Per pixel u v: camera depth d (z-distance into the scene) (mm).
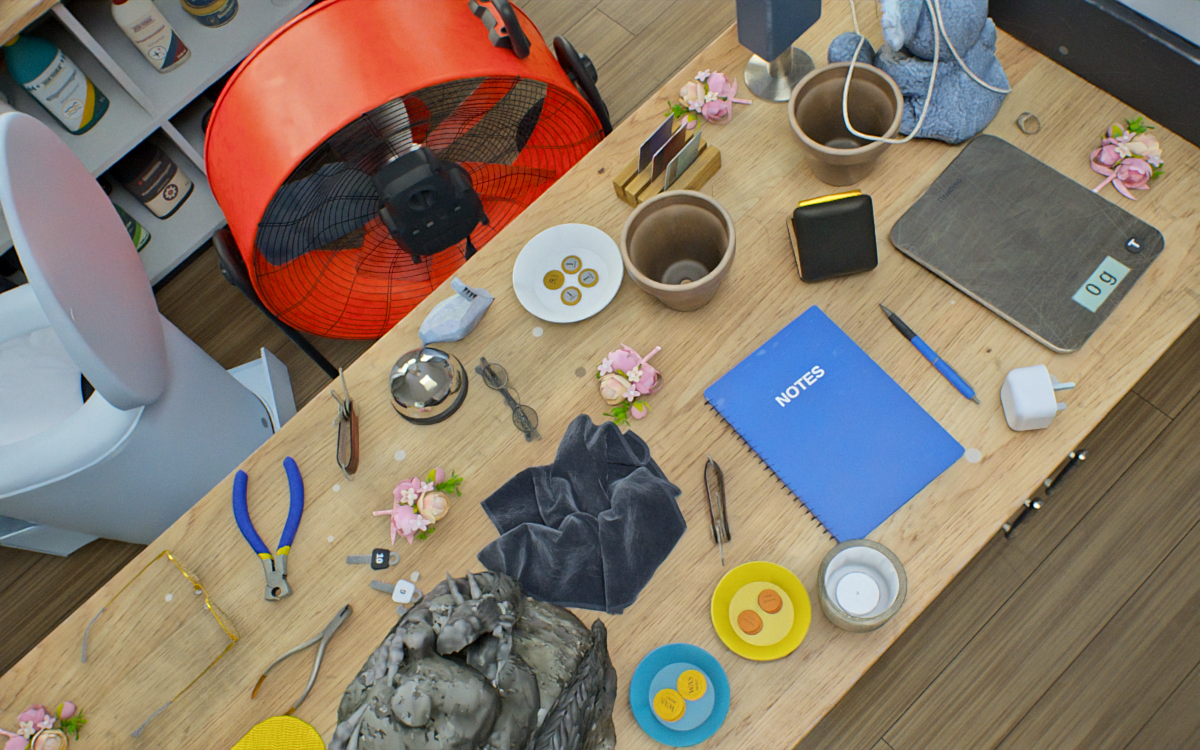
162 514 1868
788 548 977
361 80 1504
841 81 1076
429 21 1569
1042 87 1126
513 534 987
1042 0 1081
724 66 1202
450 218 1744
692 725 926
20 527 2000
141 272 1680
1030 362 1010
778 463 998
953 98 1059
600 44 2407
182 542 1077
